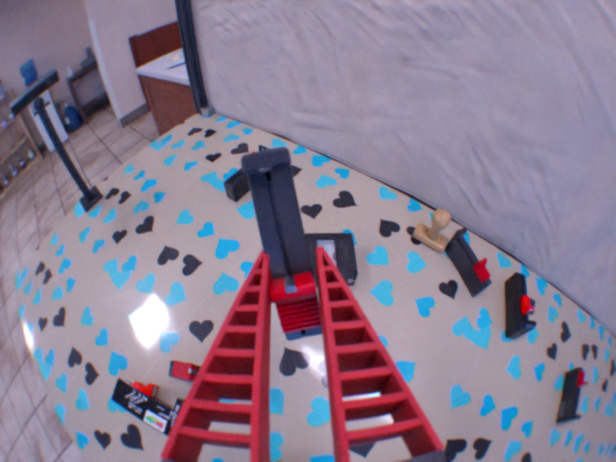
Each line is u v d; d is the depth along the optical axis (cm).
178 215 47.3
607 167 18.8
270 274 14.1
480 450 22.1
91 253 41.4
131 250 42.3
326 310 10.9
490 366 30.2
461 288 38.7
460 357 31.8
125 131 216.0
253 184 13.6
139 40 173.5
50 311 32.7
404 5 26.1
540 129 25.4
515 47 20.7
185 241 43.8
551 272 36.3
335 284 12.2
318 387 30.5
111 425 23.4
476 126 33.1
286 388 30.4
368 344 9.4
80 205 49.3
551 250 34.3
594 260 27.3
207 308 36.8
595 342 27.4
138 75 199.7
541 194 31.0
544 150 26.6
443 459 5.2
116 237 43.9
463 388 28.8
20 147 177.5
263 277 12.6
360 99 42.8
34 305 32.6
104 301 35.8
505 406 25.7
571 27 11.8
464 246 39.3
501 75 25.1
